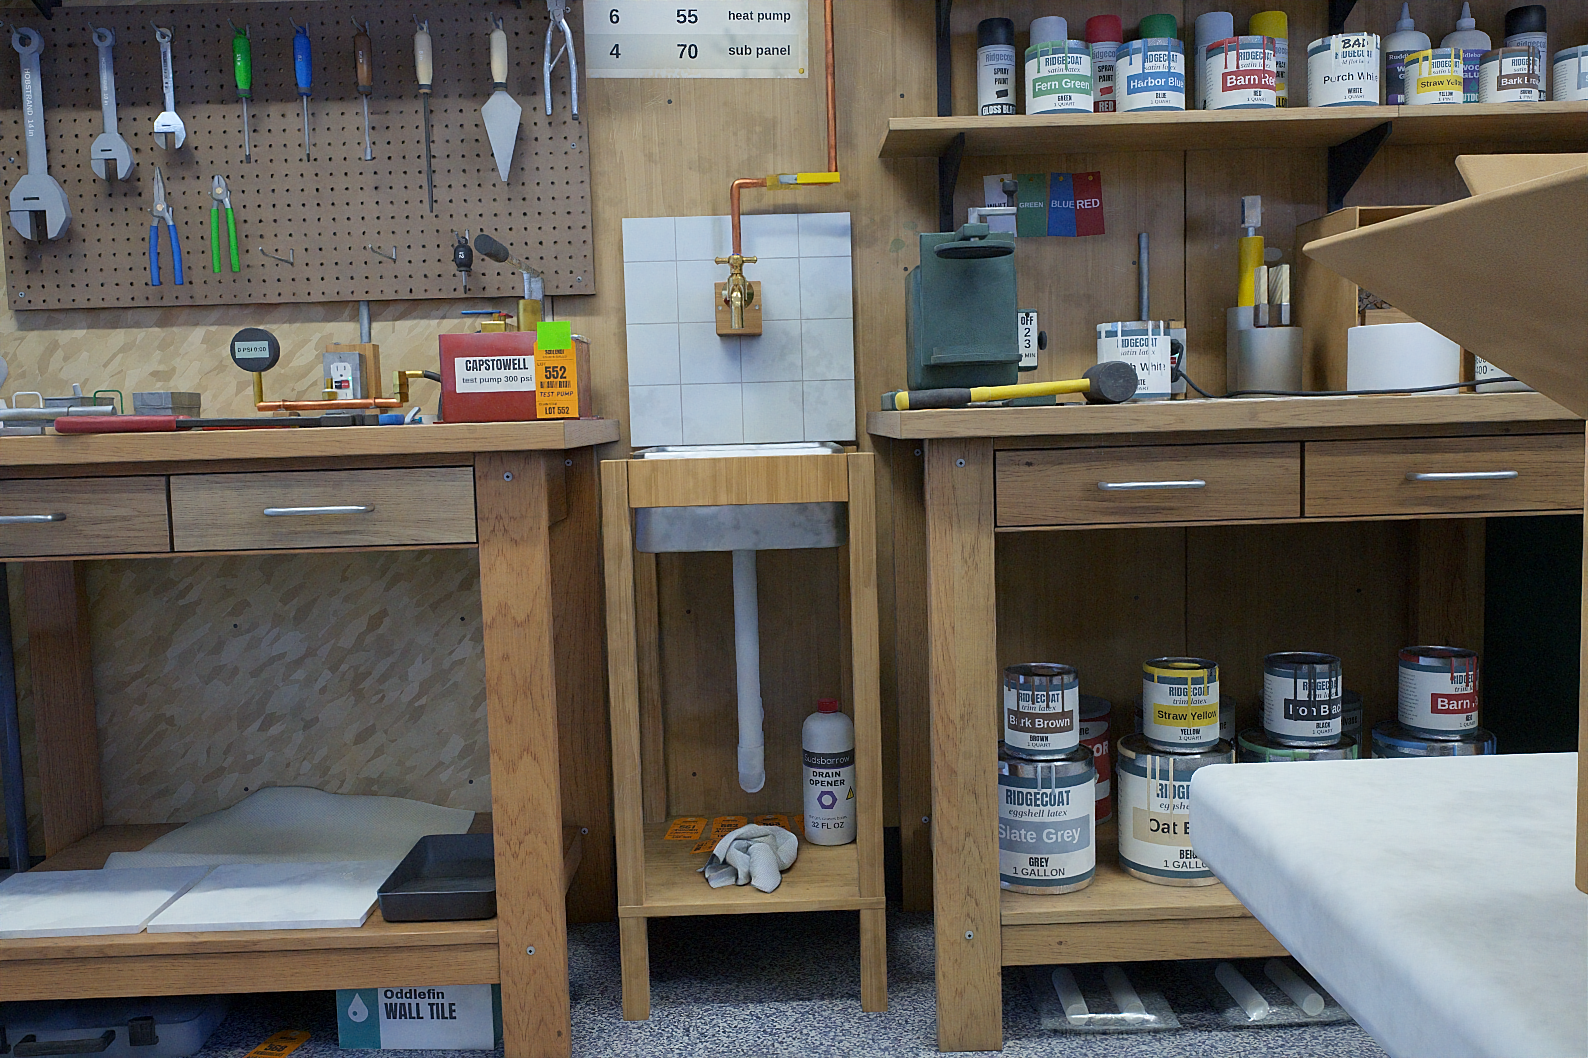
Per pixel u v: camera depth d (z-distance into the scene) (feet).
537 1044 5.970
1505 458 5.826
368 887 6.396
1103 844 6.846
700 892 6.522
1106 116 6.762
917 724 7.619
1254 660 7.823
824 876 6.697
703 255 7.523
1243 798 1.726
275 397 7.587
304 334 7.560
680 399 7.591
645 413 7.594
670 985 6.812
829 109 7.353
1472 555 7.792
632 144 7.501
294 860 6.843
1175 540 7.752
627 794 6.323
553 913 5.919
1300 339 6.900
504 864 5.895
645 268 7.523
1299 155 7.574
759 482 6.229
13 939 5.982
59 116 7.352
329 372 7.105
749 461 6.219
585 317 7.580
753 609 6.935
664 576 7.717
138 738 7.743
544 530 5.786
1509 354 1.240
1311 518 5.834
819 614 7.752
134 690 7.718
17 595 7.658
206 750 7.756
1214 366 7.669
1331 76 6.926
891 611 7.758
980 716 5.876
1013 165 7.549
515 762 5.856
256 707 7.740
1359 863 1.459
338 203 7.420
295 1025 6.480
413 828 7.442
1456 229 1.042
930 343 6.839
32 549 5.744
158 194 7.266
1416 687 6.406
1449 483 5.831
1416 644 7.653
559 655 7.547
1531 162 1.522
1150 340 6.390
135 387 7.568
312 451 5.593
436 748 7.780
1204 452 5.799
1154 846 6.239
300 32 7.336
